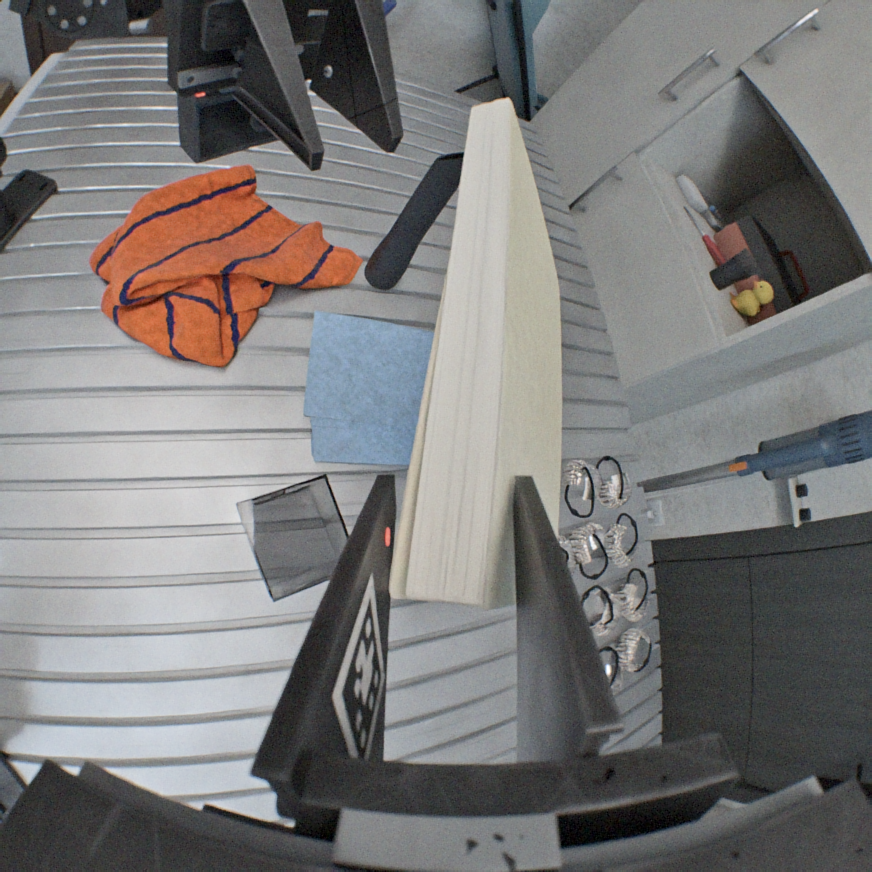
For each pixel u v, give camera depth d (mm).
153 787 236
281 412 389
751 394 917
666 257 694
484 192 128
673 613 1124
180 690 281
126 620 276
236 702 301
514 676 434
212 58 120
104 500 291
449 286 117
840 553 676
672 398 964
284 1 107
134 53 368
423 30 1056
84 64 323
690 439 1102
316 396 400
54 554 256
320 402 400
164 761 257
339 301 445
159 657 281
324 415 399
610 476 580
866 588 599
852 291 397
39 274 285
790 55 342
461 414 101
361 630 65
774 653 798
